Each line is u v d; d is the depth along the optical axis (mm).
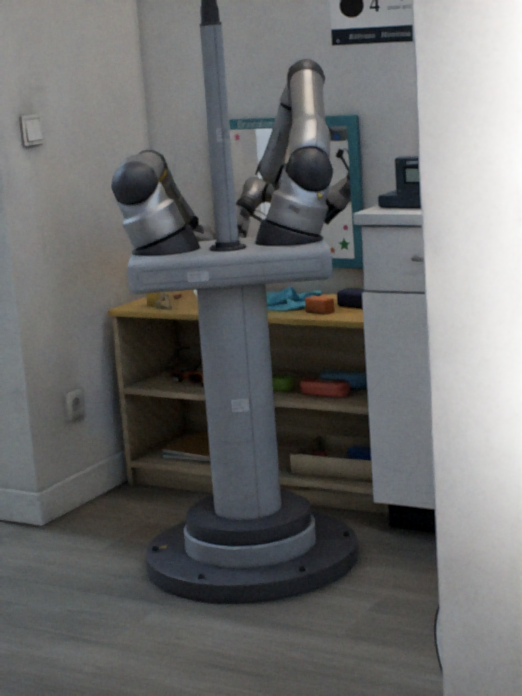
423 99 1450
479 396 1496
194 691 2906
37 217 3902
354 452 4044
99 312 4172
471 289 1472
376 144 3961
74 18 3998
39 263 3920
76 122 4031
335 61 3966
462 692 1591
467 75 1421
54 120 3945
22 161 3835
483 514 1526
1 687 2988
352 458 4053
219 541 3436
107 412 4233
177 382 4215
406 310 3509
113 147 4190
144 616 3300
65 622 3299
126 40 4218
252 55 4094
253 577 3364
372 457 3656
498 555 1528
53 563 3678
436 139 1453
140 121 4302
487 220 1446
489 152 1428
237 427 3431
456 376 1504
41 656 3125
